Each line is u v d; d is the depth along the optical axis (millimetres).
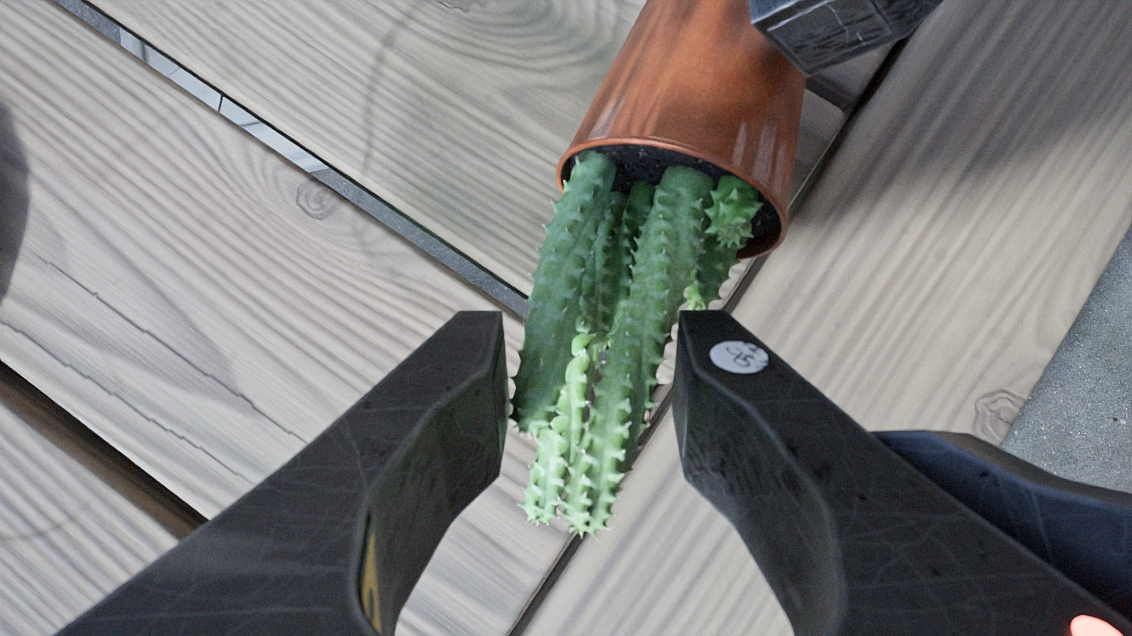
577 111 180
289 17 188
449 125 181
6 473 173
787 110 135
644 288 126
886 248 172
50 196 184
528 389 123
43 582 169
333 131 183
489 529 166
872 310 169
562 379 127
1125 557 72
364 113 183
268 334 176
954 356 167
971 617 65
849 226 173
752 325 170
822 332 169
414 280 176
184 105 186
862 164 175
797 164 176
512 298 925
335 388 173
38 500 172
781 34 121
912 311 169
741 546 163
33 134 187
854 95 182
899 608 66
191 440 173
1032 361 166
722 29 133
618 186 155
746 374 104
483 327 120
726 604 161
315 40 187
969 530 75
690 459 114
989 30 179
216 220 181
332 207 180
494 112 181
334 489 84
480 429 111
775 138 130
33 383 177
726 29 133
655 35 138
